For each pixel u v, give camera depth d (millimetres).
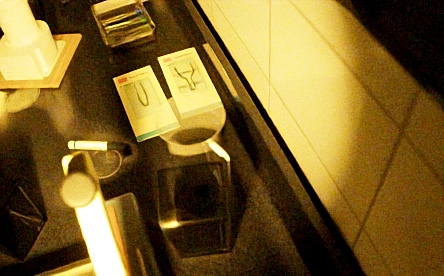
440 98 291
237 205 741
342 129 514
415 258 435
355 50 422
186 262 681
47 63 969
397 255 474
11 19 880
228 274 664
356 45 417
